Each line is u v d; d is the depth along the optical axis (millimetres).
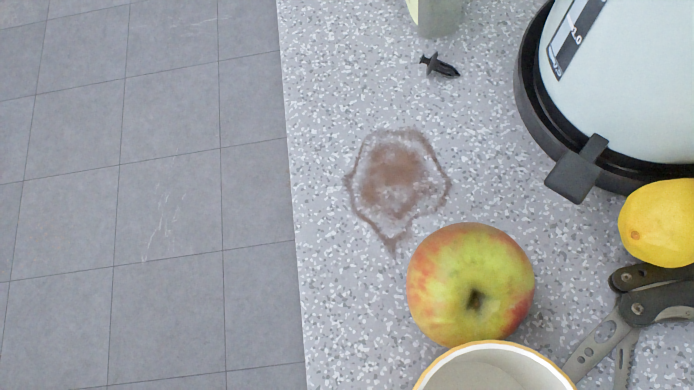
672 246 281
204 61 1586
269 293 1289
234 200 1397
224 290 1307
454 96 392
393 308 339
